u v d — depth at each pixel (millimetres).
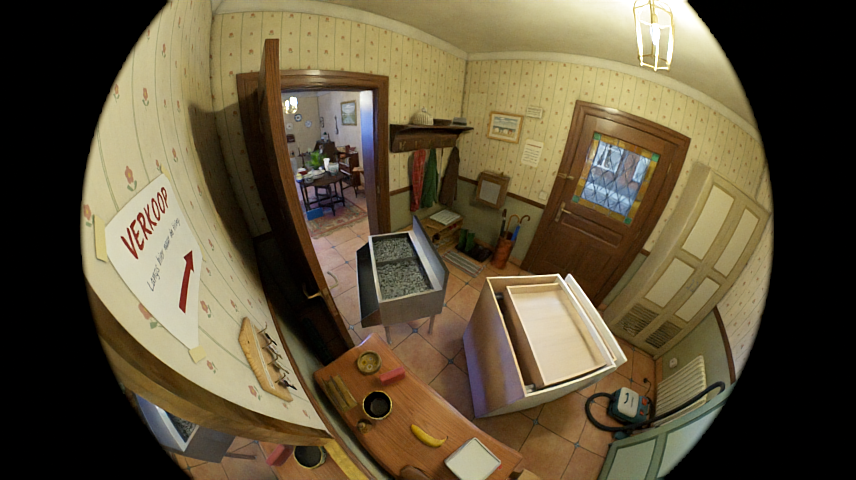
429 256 1444
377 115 1568
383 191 2001
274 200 1230
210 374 141
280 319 881
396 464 432
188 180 303
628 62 862
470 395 1244
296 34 799
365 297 1464
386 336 1515
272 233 1317
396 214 2317
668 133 907
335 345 1528
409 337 1686
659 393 741
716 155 580
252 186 1078
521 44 1341
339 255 2603
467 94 2199
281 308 1105
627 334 1424
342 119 4539
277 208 1272
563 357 861
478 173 2568
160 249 142
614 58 926
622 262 1598
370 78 1338
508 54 1615
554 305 1192
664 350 1073
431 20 1134
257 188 1098
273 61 328
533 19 859
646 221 1313
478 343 1274
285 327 891
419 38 1422
